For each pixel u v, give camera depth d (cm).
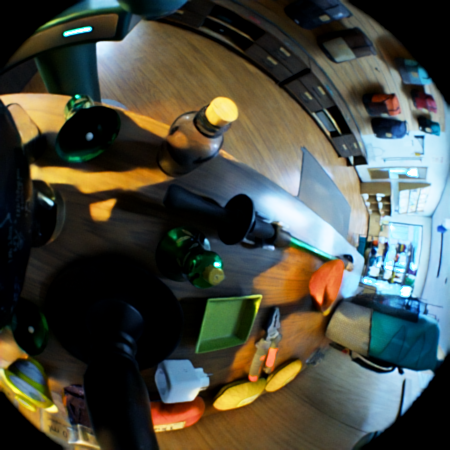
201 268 11.4
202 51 81.5
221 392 21.0
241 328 21.4
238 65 98.5
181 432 15.8
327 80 99.9
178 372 14.9
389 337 21.5
